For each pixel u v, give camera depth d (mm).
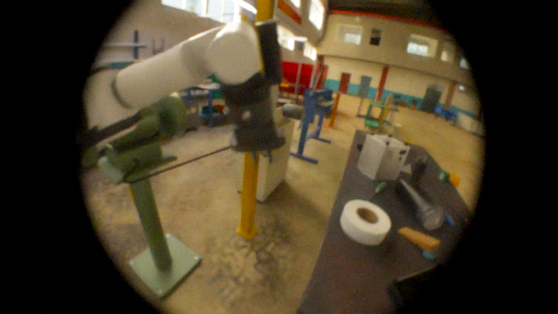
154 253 985
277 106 1860
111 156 695
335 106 4859
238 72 236
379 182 898
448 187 932
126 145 719
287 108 1900
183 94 5207
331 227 583
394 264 467
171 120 854
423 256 492
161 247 998
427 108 15249
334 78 18117
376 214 589
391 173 911
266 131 351
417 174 708
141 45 3854
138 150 720
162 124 899
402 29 14219
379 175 895
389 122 7194
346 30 16299
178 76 256
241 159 1778
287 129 1881
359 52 15126
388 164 878
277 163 1896
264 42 257
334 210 663
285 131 1843
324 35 17259
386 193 811
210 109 3587
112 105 254
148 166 759
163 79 256
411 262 472
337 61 17503
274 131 359
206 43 289
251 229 1533
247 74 239
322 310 347
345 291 391
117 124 261
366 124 5375
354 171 975
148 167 752
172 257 1151
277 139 370
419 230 601
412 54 13374
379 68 16068
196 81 279
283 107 1934
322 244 517
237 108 295
